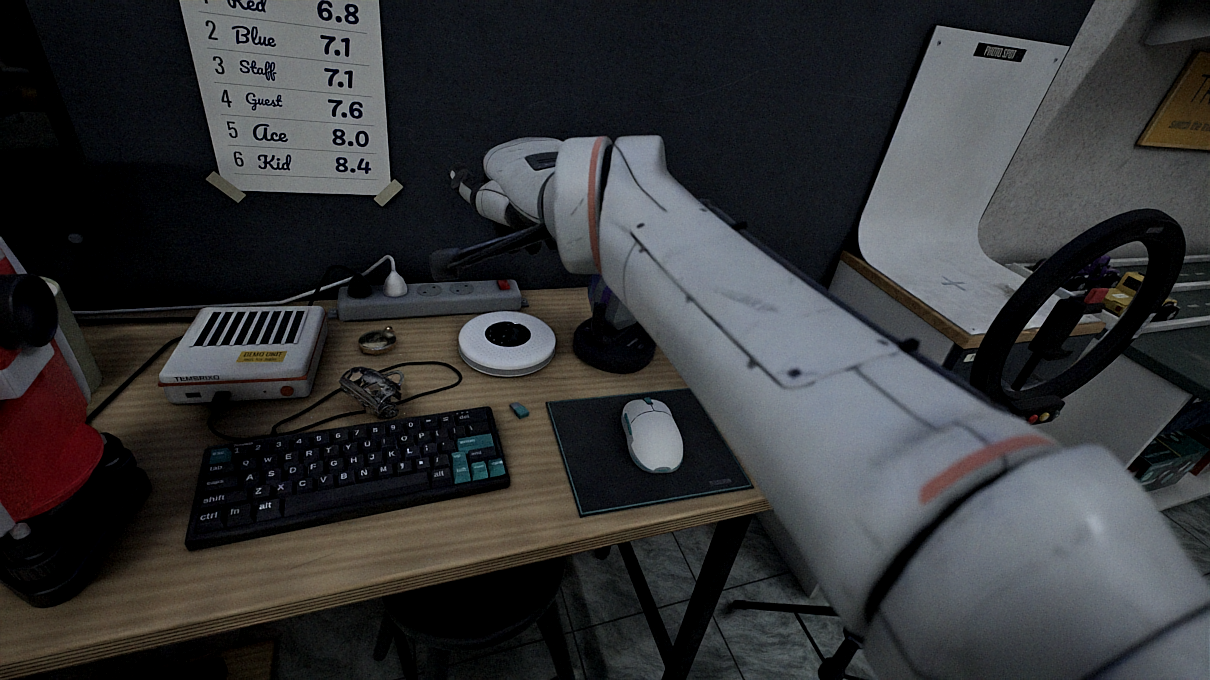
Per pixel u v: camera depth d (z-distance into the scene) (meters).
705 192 1.004
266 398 0.673
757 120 0.958
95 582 0.479
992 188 1.233
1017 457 0.139
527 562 0.576
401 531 0.560
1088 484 0.125
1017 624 0.117
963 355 0.968
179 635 0.468
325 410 0.682
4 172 0.559
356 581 0.511
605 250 0.299
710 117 0.926
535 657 1.196
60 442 0.470
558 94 0.824
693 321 0.226
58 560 0.449
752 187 1.032
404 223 0.855
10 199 0.572
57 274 0.740
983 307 1.042
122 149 0.688
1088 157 1.300
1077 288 1.311
